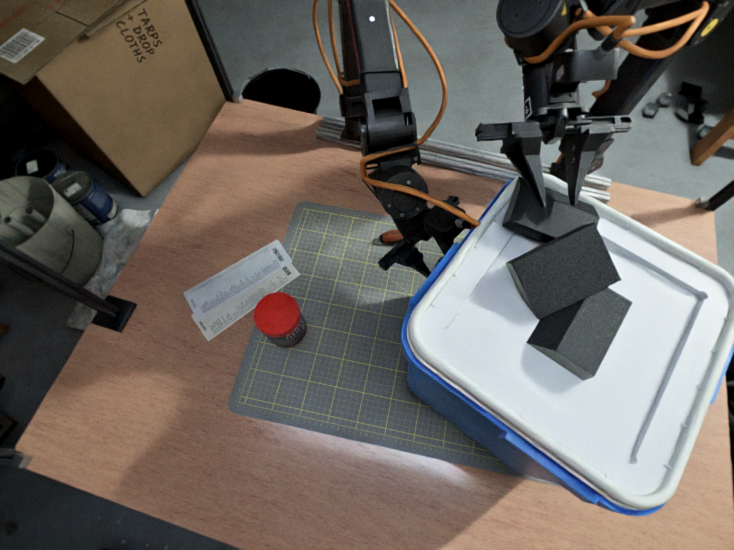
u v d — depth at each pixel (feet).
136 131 5.243
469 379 1.362
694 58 7.229
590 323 1.415
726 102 6.772
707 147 5.896
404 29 7.513
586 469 1.243
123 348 2.474
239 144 3.155
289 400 2.341
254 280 2.665
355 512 2.113
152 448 2.238
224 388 2.377
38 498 4.275
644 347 1.464
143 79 4.962
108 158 5.128
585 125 1.486
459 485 2.168
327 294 2.619
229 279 2.669
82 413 2.313
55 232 4.455
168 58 5.100
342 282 2.655
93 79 4.466
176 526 4.178
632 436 1.337
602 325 1.412
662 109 6.692
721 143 5.739
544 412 1.341
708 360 1.415
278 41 7.360
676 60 7.203
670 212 2.907
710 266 1.540
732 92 6.874
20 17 4.117
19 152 6.258
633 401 1.385
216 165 3.068
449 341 1.441
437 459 2.221
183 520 2.093
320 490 2.156
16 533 4.138
